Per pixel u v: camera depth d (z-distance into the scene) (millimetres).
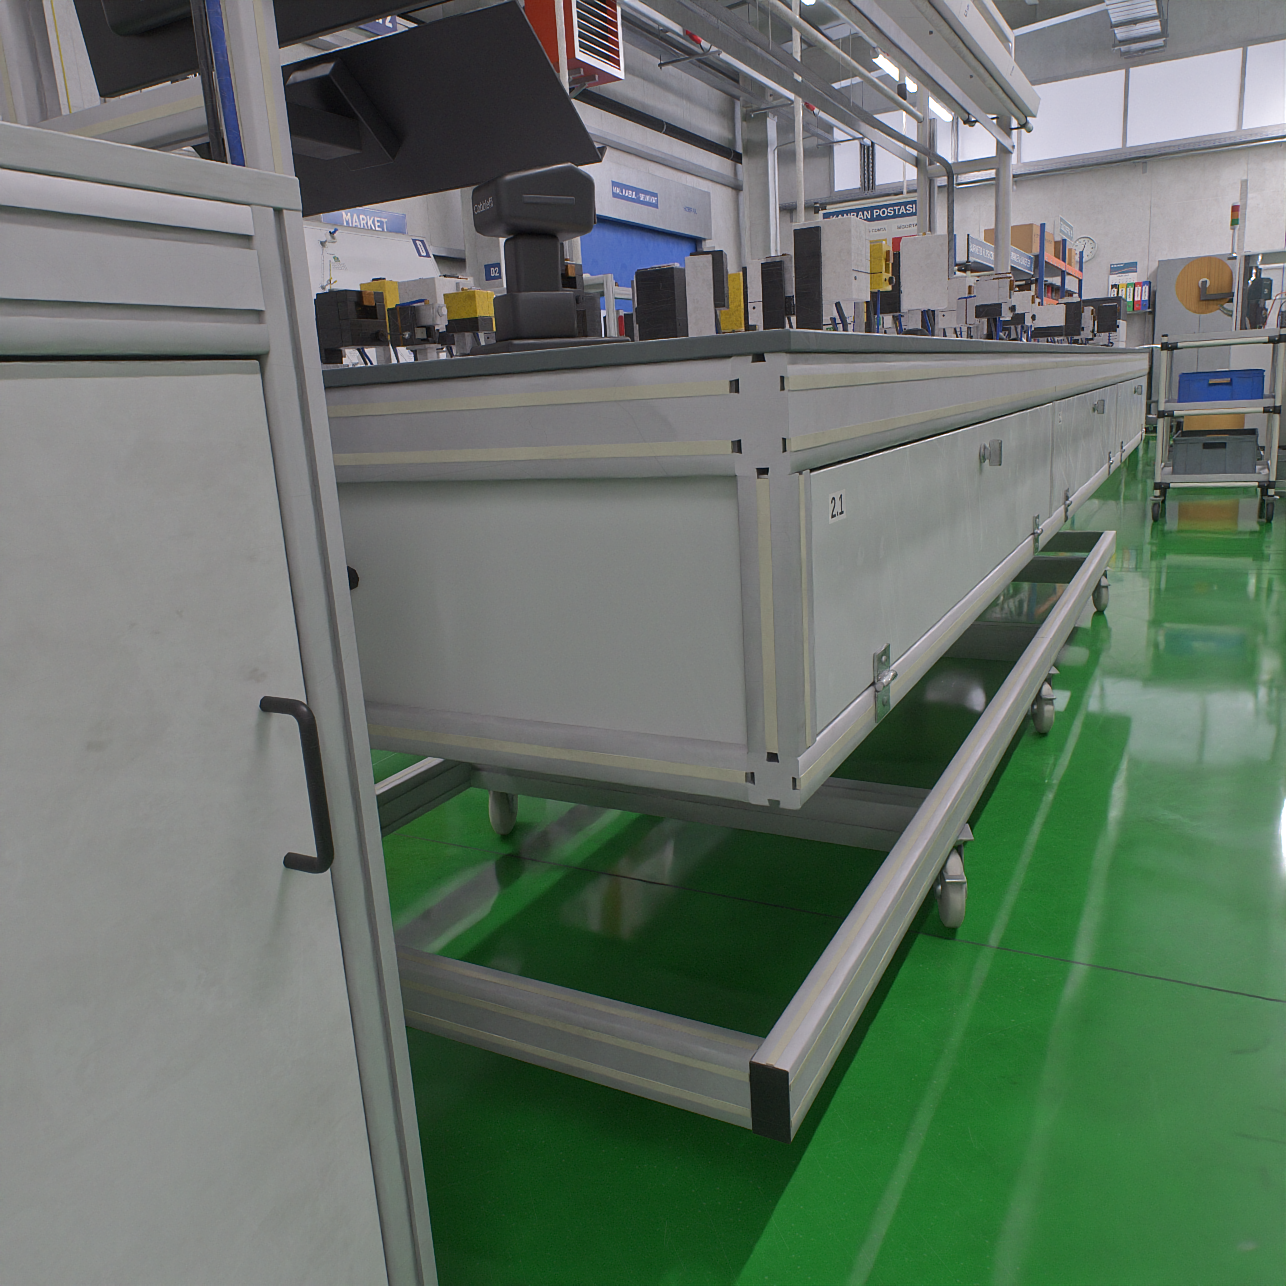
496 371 786
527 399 783
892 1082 1317
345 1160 699
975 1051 1367
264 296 594
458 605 880
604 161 10245
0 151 462
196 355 574
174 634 561
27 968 500
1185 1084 1280
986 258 6961
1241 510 5891
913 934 1661
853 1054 1376
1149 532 5346
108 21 1067
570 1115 1294
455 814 2261
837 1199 1135
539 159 1061
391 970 720
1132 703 2708
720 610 764
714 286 1086
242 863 610
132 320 523
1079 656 3172
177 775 567
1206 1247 1044
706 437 722
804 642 741
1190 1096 1258
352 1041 699
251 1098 625
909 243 1307
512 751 869
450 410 820
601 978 1592
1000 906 1730
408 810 1848
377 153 1076
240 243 584
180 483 559
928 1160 1183
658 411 735
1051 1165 1164
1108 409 2679
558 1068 1137
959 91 3033
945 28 2647
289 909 643
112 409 522
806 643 745
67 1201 525
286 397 612
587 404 760
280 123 895
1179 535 5199
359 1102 708
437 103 1030
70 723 512
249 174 580
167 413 550
